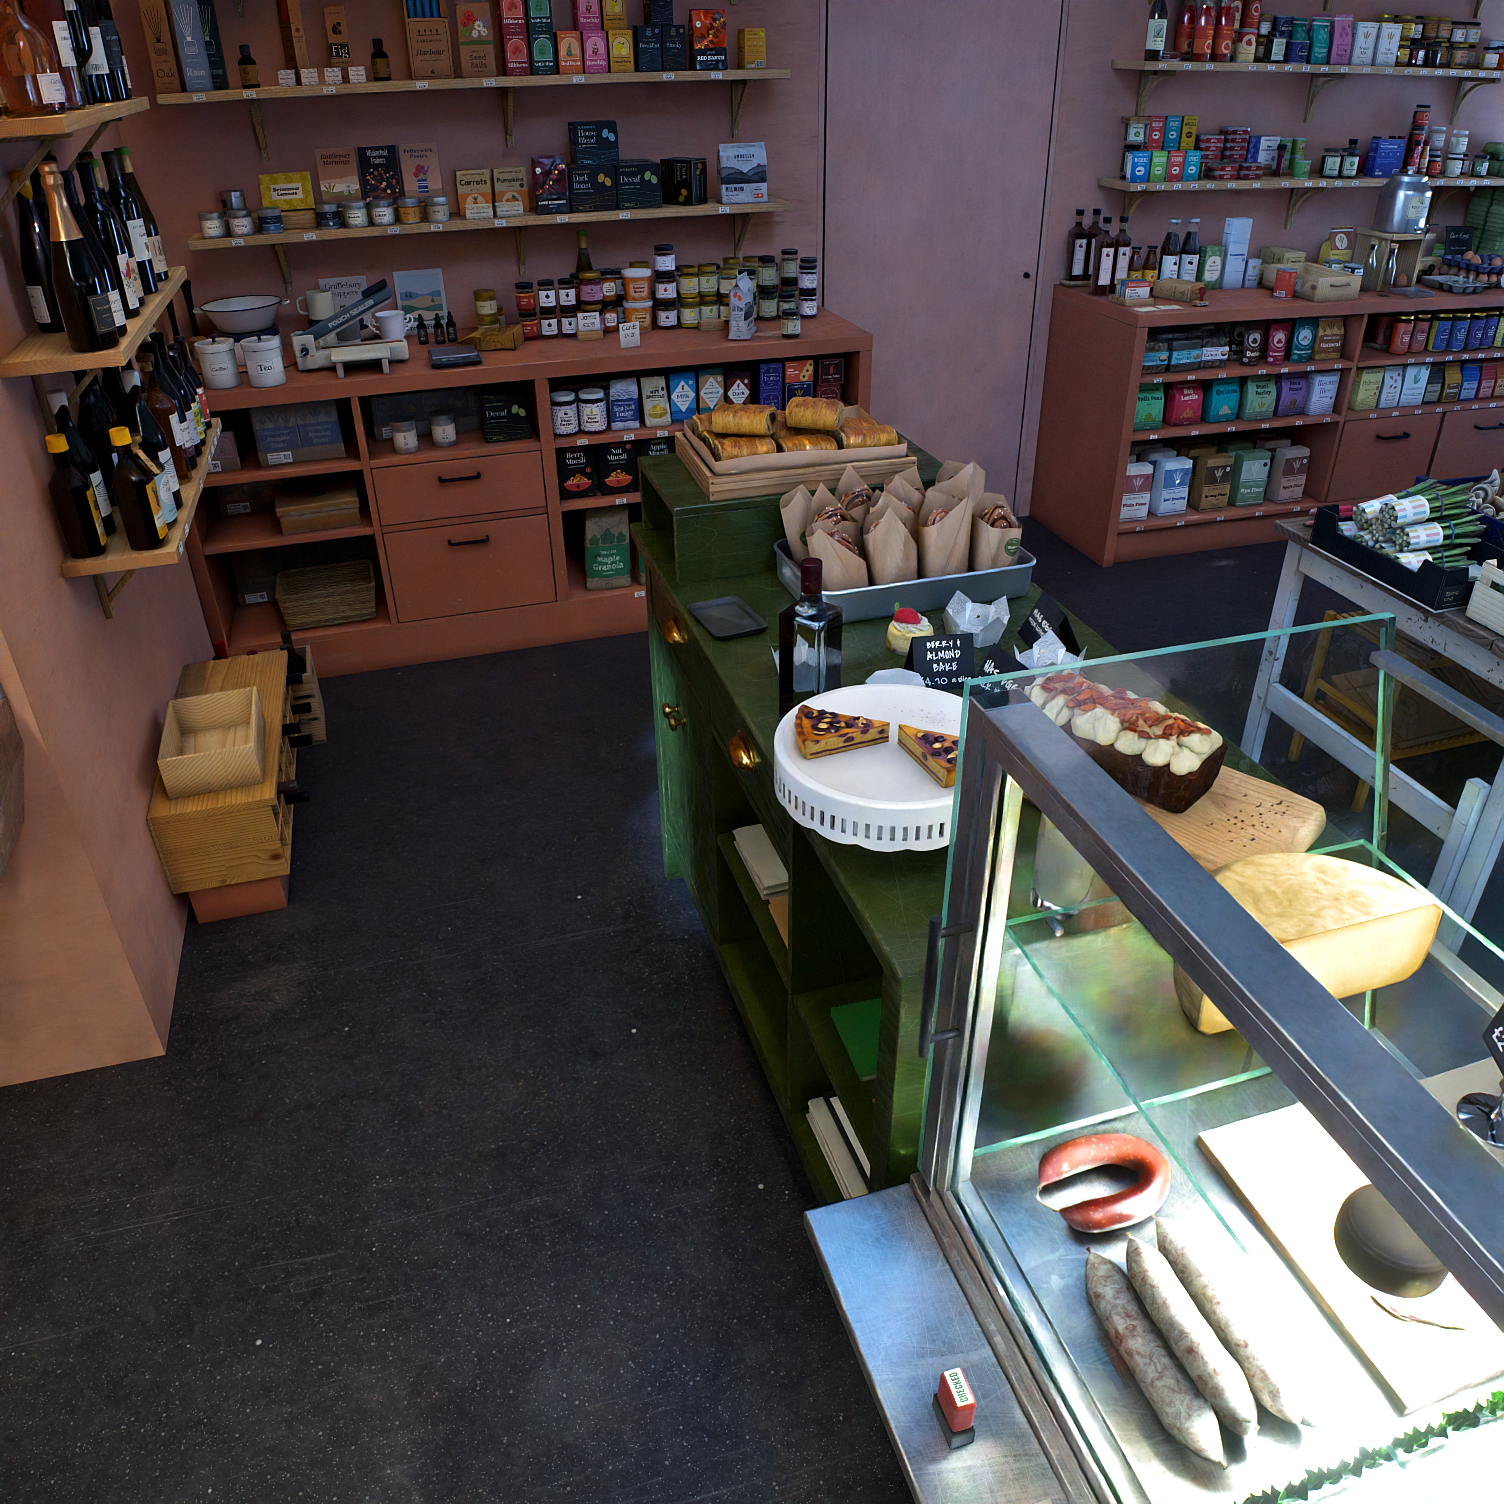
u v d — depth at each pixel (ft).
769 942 6.510
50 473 7.481
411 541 12.122
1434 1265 2.606
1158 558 15.124
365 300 11.306
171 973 8.445
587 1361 6.055
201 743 9.302
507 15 11.064
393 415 12.120
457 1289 6.416
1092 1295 3.914
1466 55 14.144
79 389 7.482
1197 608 13.822
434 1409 5.831
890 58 12.876
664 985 8.488
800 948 5.993
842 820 4.532
